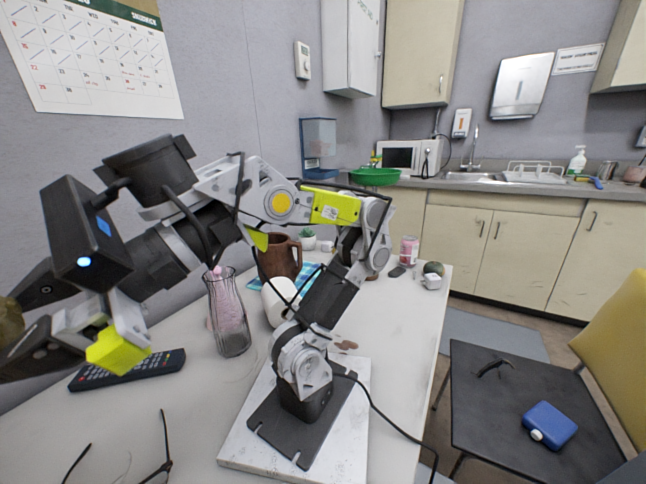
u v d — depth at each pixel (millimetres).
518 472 590
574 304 1530
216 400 474
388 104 1899
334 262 404
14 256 450
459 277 1817
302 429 397
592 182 1466
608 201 1293
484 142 1944
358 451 374
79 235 155
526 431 668
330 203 302
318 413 408
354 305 730
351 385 465
